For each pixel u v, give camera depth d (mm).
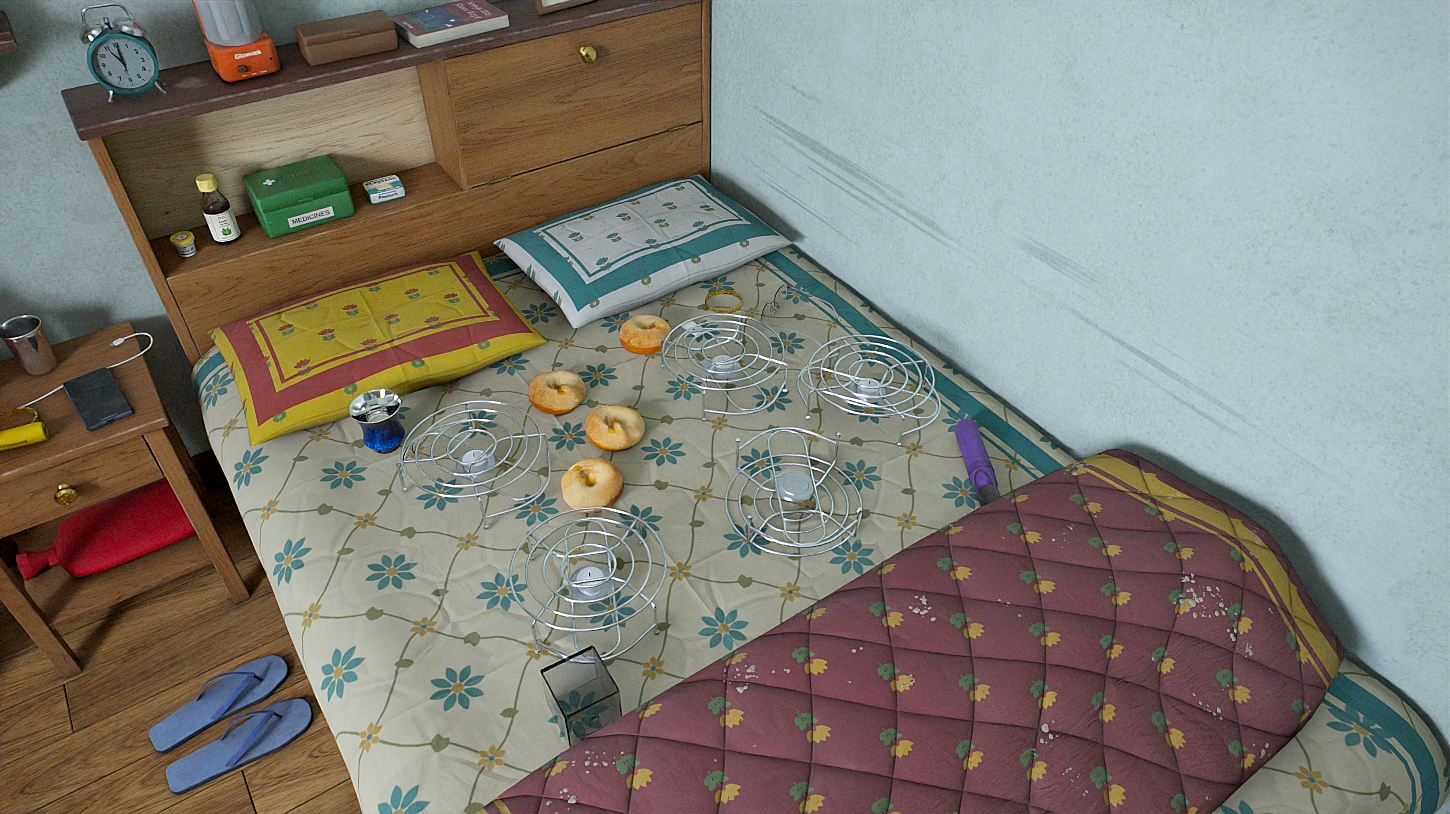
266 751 1738
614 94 2053
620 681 1302
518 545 1384
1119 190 1389
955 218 1692
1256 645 1211
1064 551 1298
